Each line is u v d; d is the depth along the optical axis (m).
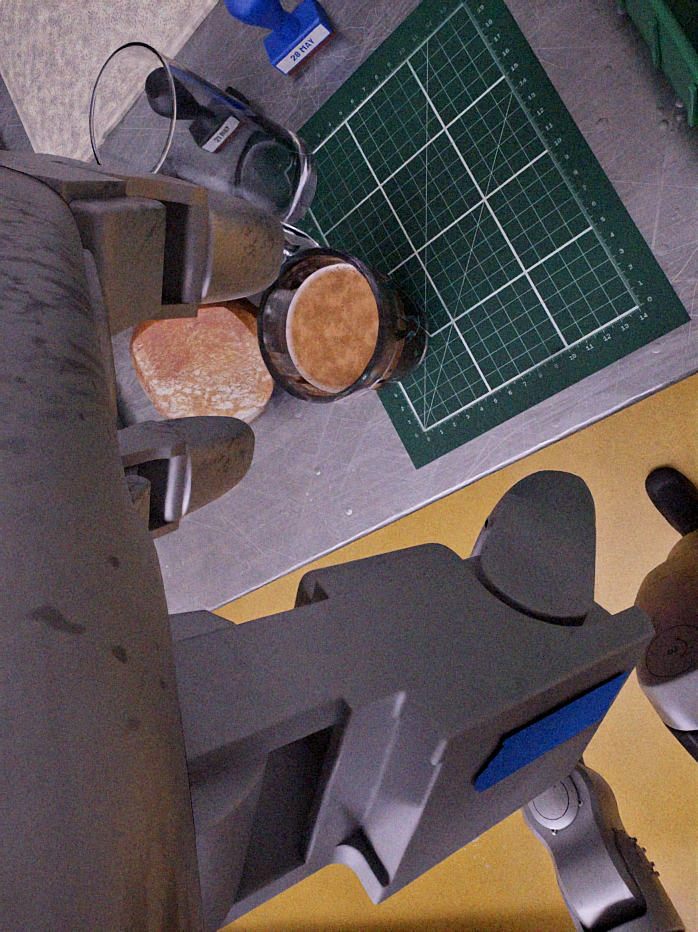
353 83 0.367
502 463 0.357
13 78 0.521
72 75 0.484
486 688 0.053
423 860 0.060
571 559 0.076
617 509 1.113
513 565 0.072
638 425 1.075
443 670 0.054
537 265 0.328
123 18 0.449
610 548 1.129
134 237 0.092
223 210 0.121
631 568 1.115
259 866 0.057
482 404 0.355
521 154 0.325
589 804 0.384
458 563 0.070
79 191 0.084
